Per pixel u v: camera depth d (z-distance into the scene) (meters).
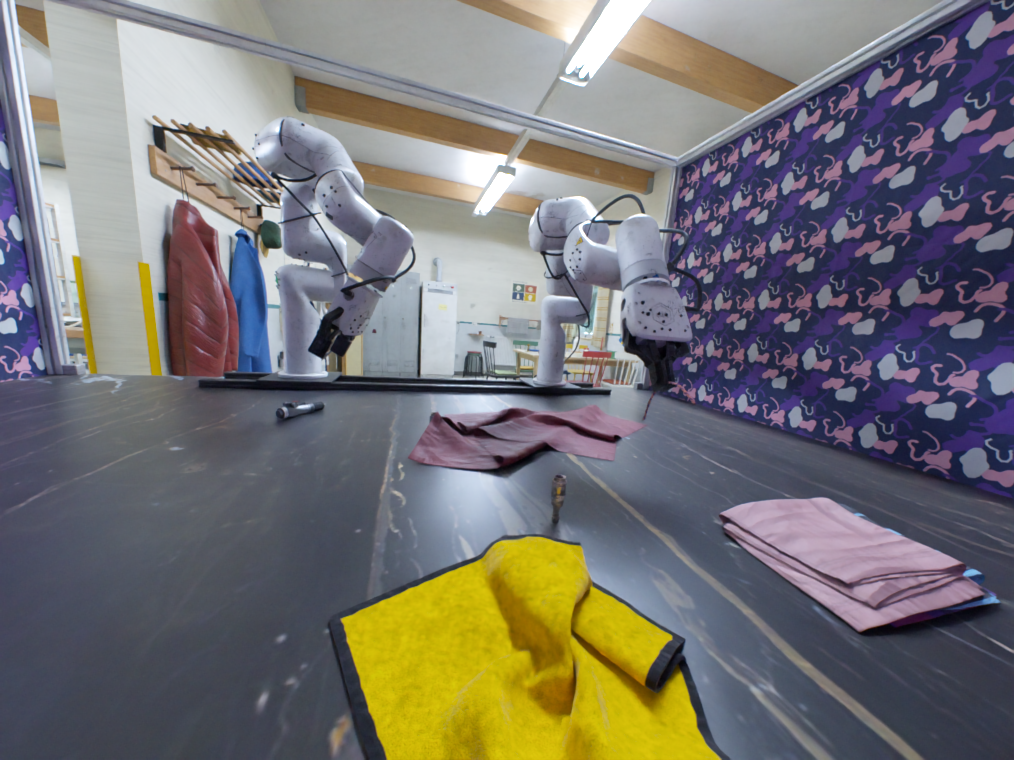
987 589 0.331
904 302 0.715
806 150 0.899
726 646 0.251
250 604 0.253
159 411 0.668
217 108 1.907
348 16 2.475
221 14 1.919
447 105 1.051
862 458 0.739
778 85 2.707
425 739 0.176
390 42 2.685
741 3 2.143
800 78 2.699
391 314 5.888
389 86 0.984
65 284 3.315
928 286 0.682
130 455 0.473
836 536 0.366
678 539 0.382
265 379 0.918
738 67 2.569
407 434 0.655
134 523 0.332
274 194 2.285
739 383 1.072
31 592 0.246
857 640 0.265
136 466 0.444
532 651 0.226
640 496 0.478
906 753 0.191
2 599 0.239
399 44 2.698
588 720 0.171
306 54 0.910
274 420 0.672
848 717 0.208
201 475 0.435
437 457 0.547
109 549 0.295
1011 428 0.583
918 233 0.696
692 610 0.282
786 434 0.894
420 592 0.275
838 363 0.825
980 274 0.618
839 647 0.257
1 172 0.770
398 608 0.258
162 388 0.840
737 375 1.079
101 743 0.167
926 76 0.687
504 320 7.034
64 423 0.567
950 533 0.443
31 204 0.812
